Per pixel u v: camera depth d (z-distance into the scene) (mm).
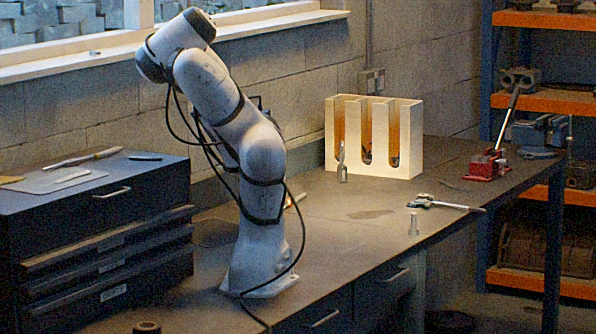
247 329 2594
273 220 2844
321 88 4177
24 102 2932
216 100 2778
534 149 4206
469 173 3926
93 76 3143
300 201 3666
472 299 5391
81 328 2604
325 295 2814
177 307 2736
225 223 3417
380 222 3423
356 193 3755
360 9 4360
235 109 2788
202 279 2935
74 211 2576
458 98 5207
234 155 3037
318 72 4148
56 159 2903
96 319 2660
